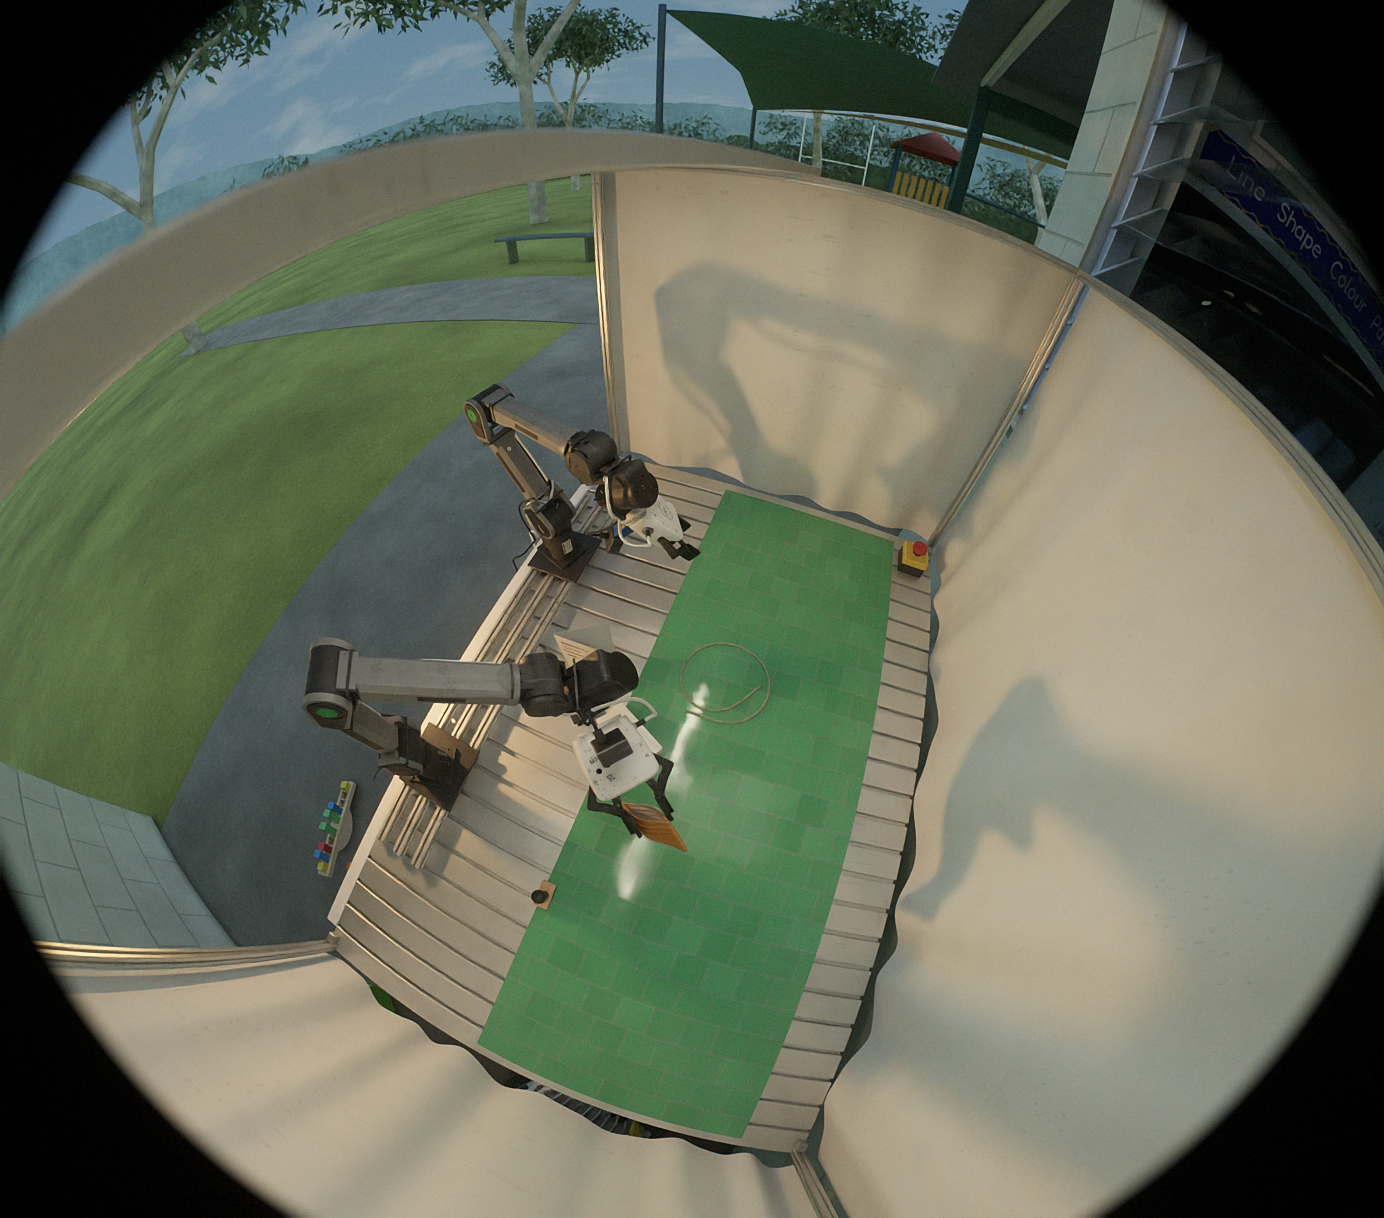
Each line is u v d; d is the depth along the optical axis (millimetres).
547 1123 312
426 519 2050
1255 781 133
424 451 2393
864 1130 275
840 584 1025
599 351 3178
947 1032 310
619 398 1117
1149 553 334
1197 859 159
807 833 698
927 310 669
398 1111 206
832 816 717
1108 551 410
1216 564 228
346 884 552
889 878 643
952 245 546
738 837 694
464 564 1890
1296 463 118
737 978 542
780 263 701
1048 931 276
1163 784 229
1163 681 269
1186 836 182
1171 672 262
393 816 634
